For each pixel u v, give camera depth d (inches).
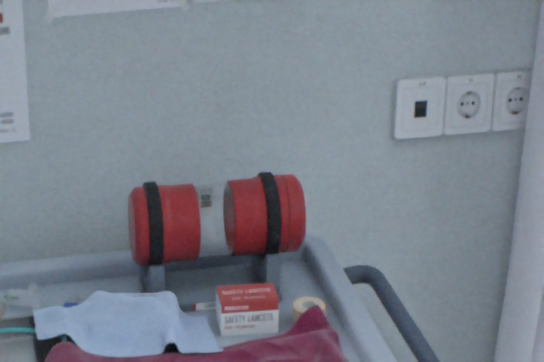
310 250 83.50
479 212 88.72
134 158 83.60
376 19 82.43
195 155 84.13
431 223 88.49
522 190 84.27
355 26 82.40
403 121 84.84
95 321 75.02
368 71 83.68
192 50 81.45
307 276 82.73
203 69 82.02
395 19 82.61
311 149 85.15
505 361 87.35
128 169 83.82
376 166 86.29
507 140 86.97
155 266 78.11
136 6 79.84
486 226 89.20
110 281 82.90
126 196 84.50
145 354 73.66
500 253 90.17
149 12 80.13
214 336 76.99
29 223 84.22
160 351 73.75
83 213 84.51
